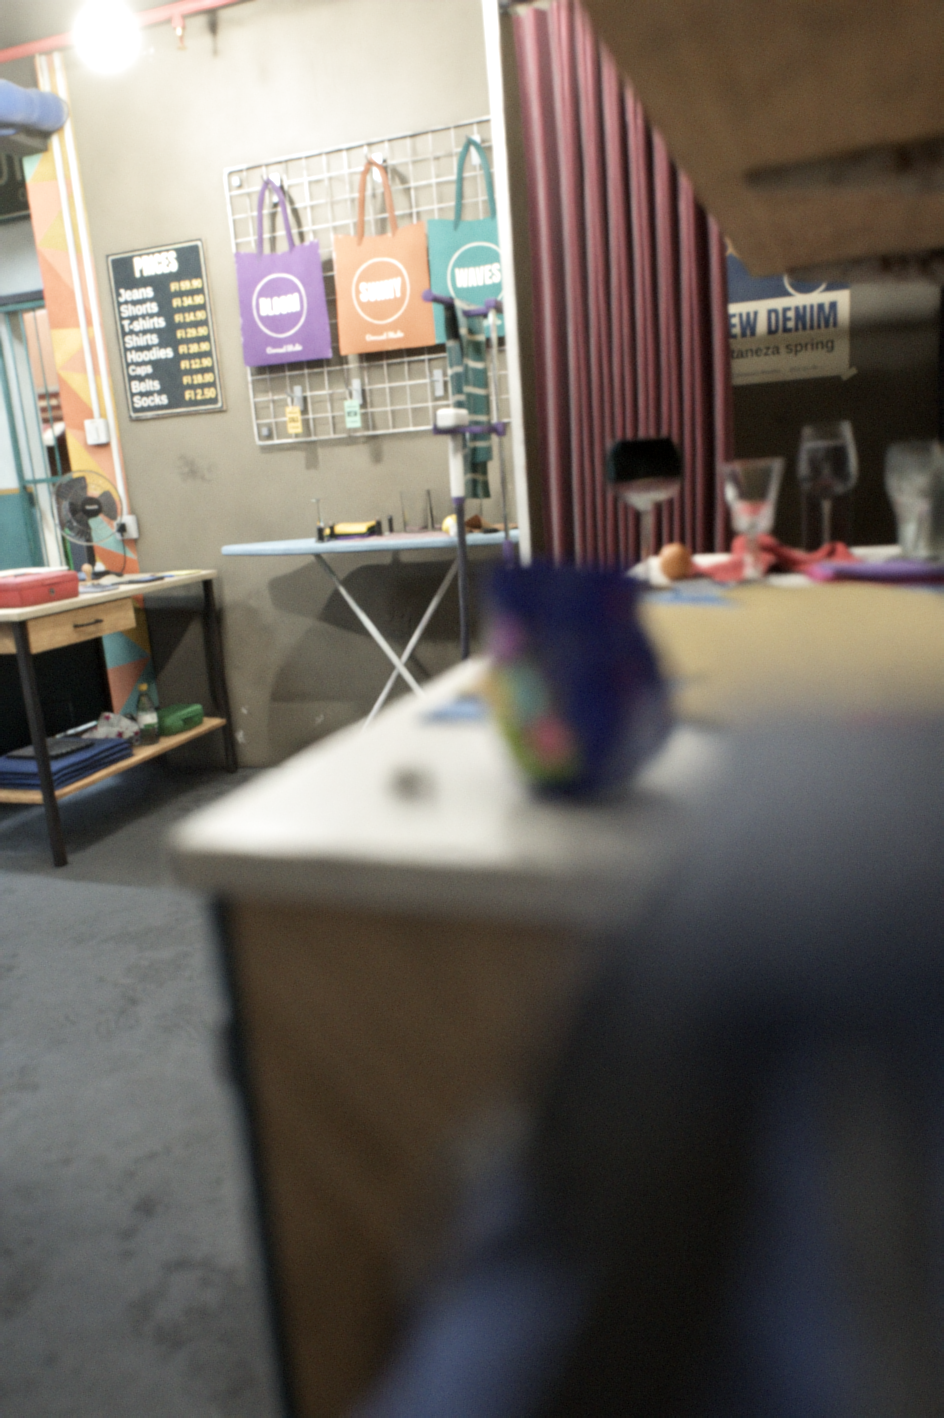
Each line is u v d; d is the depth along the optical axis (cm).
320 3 331.7
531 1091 23.8
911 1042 8.4
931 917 8.6
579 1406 8.3
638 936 9.2
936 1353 17.7
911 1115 22.7
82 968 247.2
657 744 51.5
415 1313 26.9
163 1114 186.8
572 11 216.3
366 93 333.5
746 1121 9.2
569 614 53.4
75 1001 231.3
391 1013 55.4
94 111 366.7
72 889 297.6
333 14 331.1
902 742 13.5
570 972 22.8
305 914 55.8
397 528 365.4
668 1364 8.3
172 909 277.8
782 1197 8.8
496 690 56.2
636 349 228.3
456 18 319.0
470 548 358.0
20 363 755.3
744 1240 8.6
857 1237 20.1
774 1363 8.2
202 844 55.8
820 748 13.5
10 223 718.9
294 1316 63.2
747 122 86.6
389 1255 59.5
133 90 359.9
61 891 296.7
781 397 313.4
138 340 381.2
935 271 155.1
